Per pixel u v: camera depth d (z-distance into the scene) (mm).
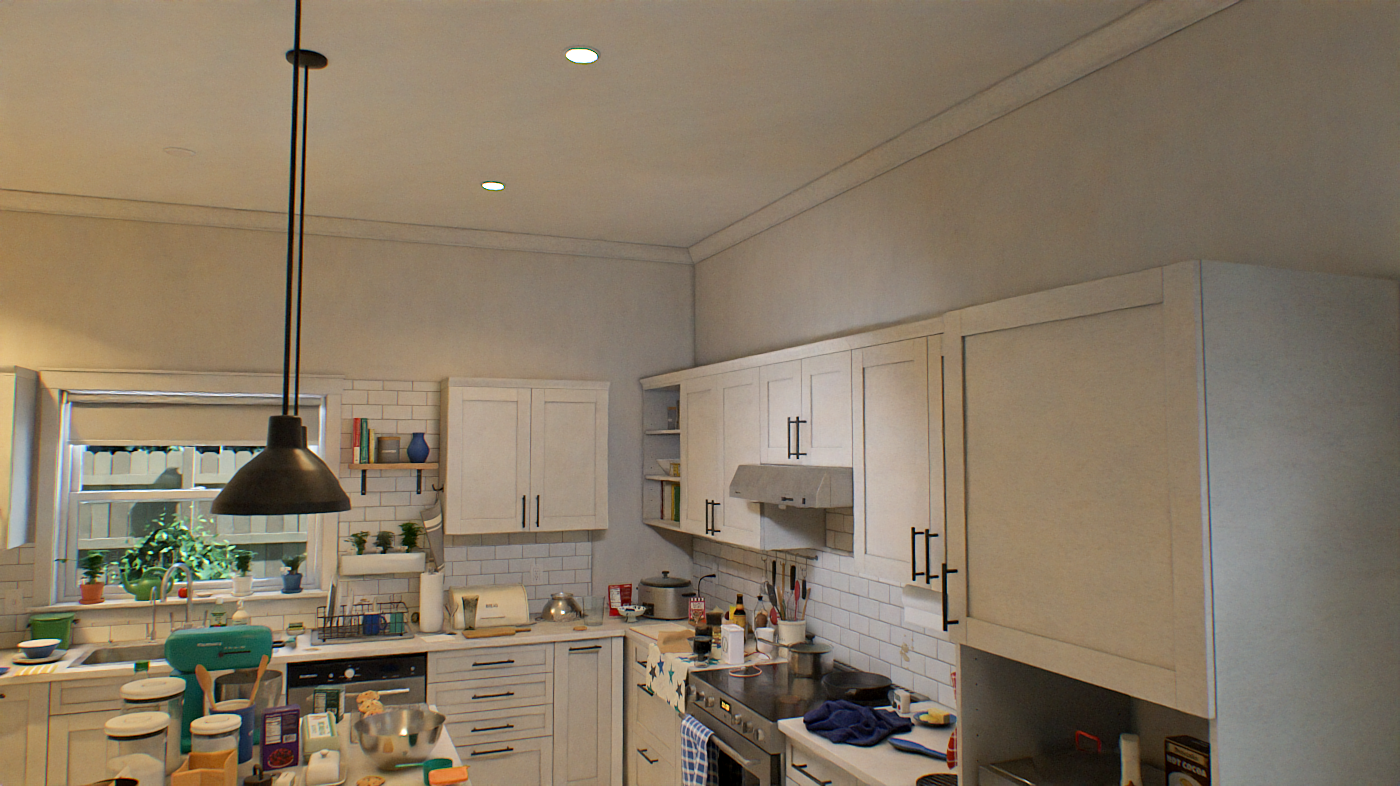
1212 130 2404
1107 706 2545
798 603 4381
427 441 5055
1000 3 2529
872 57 2882
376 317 5001
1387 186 2002
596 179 4202
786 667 3938
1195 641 1715
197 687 2901
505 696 4547
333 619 4464
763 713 3260
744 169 4051
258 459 1821
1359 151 2058
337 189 4359
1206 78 2424
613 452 5459
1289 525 1796
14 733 3787
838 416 3473
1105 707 2543
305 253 4885
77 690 3879
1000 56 2874
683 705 3936
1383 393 1930
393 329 5031
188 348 4649
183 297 4655
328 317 4909
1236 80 2343
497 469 4878
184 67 2950
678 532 5582
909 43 2782
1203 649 1699
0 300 4361
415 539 4925
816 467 3470
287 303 1889
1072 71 2831
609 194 4453
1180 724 2423
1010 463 2199
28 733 3798
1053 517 2066
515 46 2801
